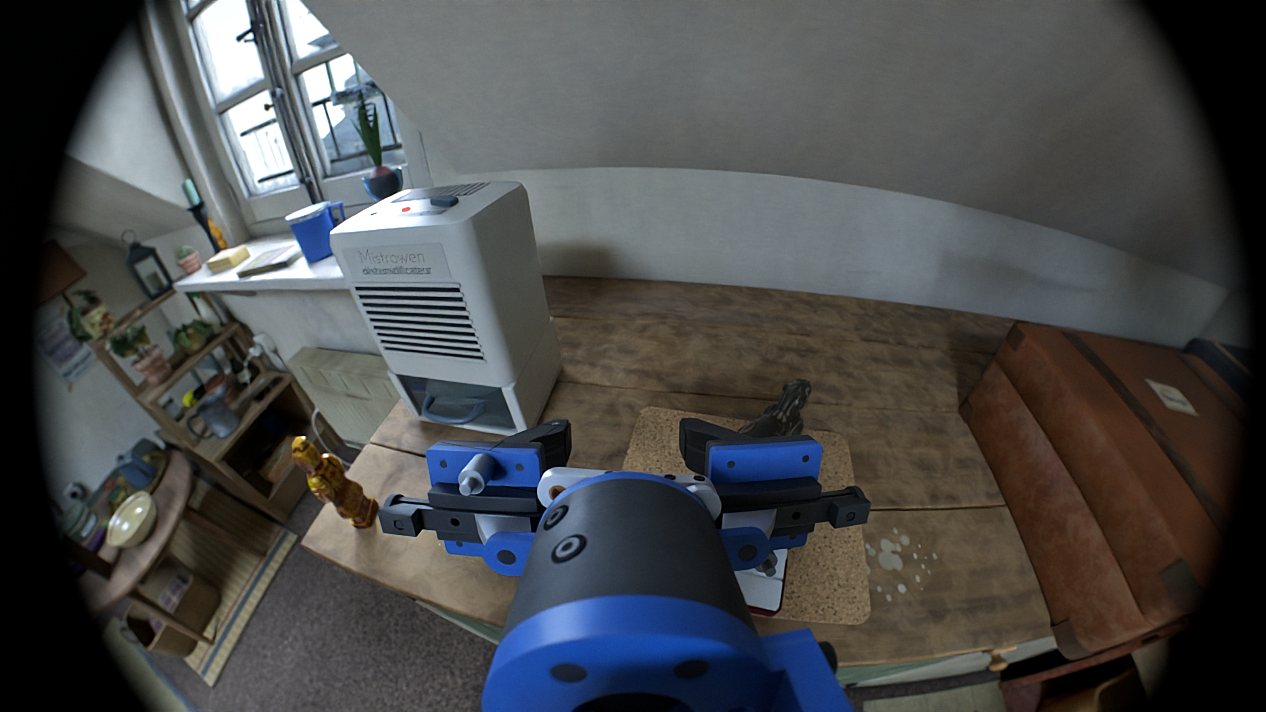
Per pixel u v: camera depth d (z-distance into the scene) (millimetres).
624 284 689
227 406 885
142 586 593
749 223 610
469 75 382
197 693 517
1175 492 141
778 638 57
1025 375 308
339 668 720
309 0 234
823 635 245
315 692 649
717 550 78
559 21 311
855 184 531
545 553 73
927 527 307
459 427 418
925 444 387
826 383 476
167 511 597
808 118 414
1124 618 136
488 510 115
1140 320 521
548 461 170
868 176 503
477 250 272
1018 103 283
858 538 304
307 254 585
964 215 517
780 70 348
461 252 264
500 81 396
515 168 595
